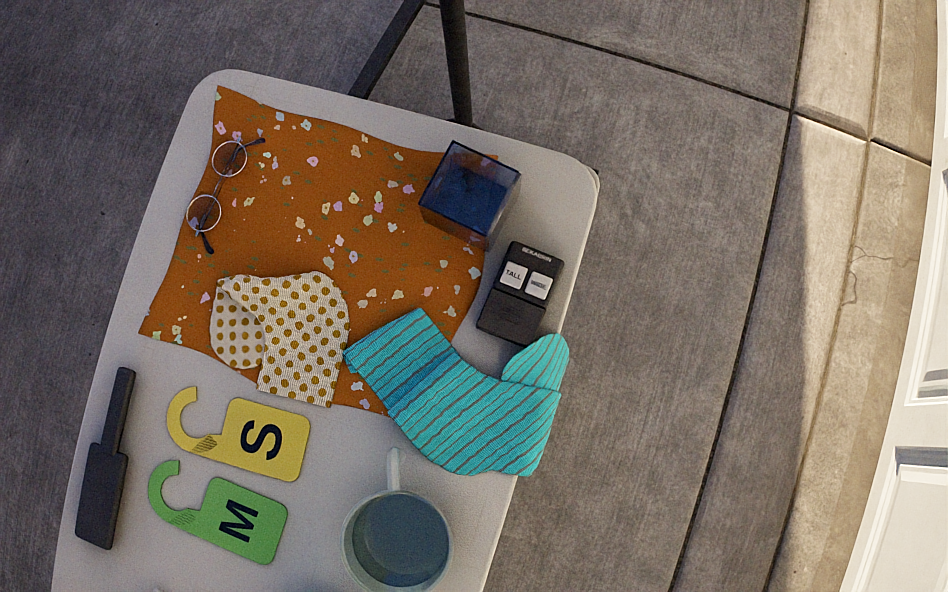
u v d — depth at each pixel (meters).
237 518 0.852
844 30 1.727
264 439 0.864
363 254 0.895
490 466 0.861
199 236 0.897
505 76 1.702
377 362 0.871
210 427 0.869
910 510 1.359
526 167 0.910
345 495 0.859
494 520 0.856
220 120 0.917
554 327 0.885
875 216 1.664
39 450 1.587
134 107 1.696
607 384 1.613
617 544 1.569
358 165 0.909
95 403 0.871
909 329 1.605
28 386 1.607
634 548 1.568
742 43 1.718
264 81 0.925
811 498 1.580
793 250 1.652
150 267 0.893
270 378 0.872
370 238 0.898
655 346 1.624
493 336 0.883
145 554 0.847
